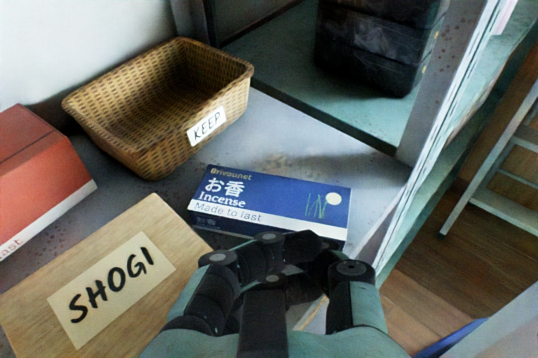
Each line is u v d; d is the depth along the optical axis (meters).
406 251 1.343
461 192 1.518
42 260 0.366
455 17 0.305
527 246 1.339
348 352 0.122
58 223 0.396
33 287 0.295
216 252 0.214
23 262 0.365
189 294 0.169
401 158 0.437
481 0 0.285
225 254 0.210
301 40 0.644
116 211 0.404
